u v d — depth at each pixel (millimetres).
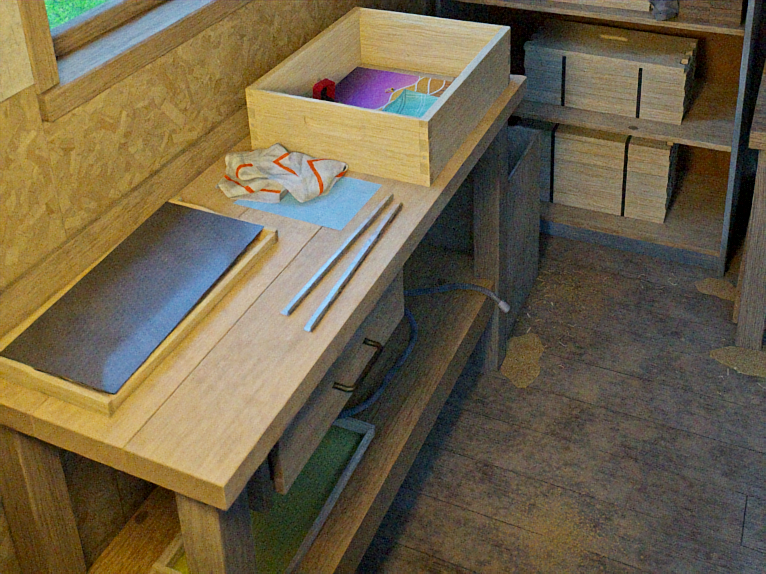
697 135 2790
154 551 1728
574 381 2501
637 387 2474
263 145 1964
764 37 3031
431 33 2268
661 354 2585
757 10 2735
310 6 2267
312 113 1878
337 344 1451
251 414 1294
